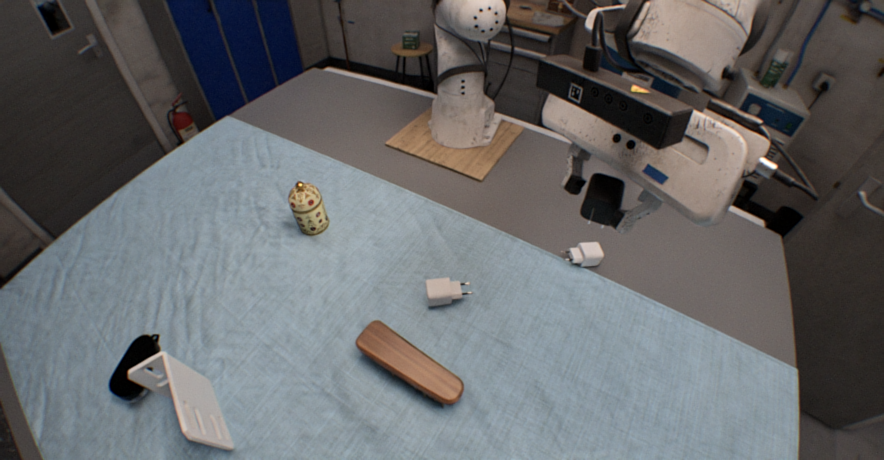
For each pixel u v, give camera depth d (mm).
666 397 469
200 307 556
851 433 1062
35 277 571
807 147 1545
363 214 709
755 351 508
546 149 872
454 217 707
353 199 737
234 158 838
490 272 622
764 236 695
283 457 413
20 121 1283
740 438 415
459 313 568
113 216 701
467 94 748
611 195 297
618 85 205
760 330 536
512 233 684
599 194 299
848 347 882
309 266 622
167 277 594
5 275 1436
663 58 221
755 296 586
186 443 408
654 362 507
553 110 328
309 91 1076
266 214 706
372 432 443
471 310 572
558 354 522
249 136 904
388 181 778
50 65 1314
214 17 1750
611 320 559
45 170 1507
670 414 451
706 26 189
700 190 218
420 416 460
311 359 509
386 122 941
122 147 1919
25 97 1261
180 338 515
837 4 1036
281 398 466
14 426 370
